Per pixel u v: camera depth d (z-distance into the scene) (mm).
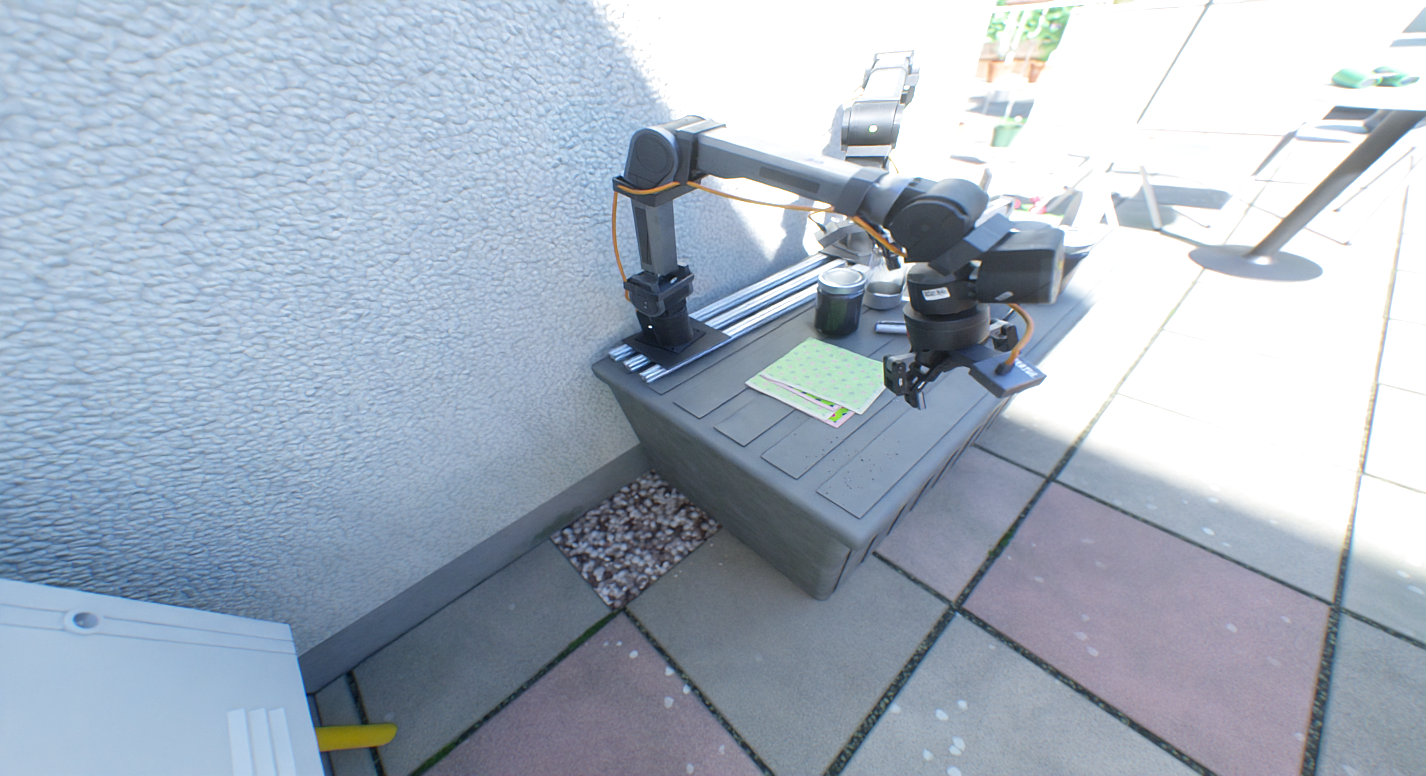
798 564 773
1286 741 673
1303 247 1794
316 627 758
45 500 443
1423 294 1488
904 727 726
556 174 591
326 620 763
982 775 673
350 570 737
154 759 355
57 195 348
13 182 332
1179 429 1145
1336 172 1442
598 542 1045
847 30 781
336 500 649
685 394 698
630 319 833
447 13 434
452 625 920
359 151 449
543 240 632
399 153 471
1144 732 698
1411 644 753
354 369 564
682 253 824
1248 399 1202
